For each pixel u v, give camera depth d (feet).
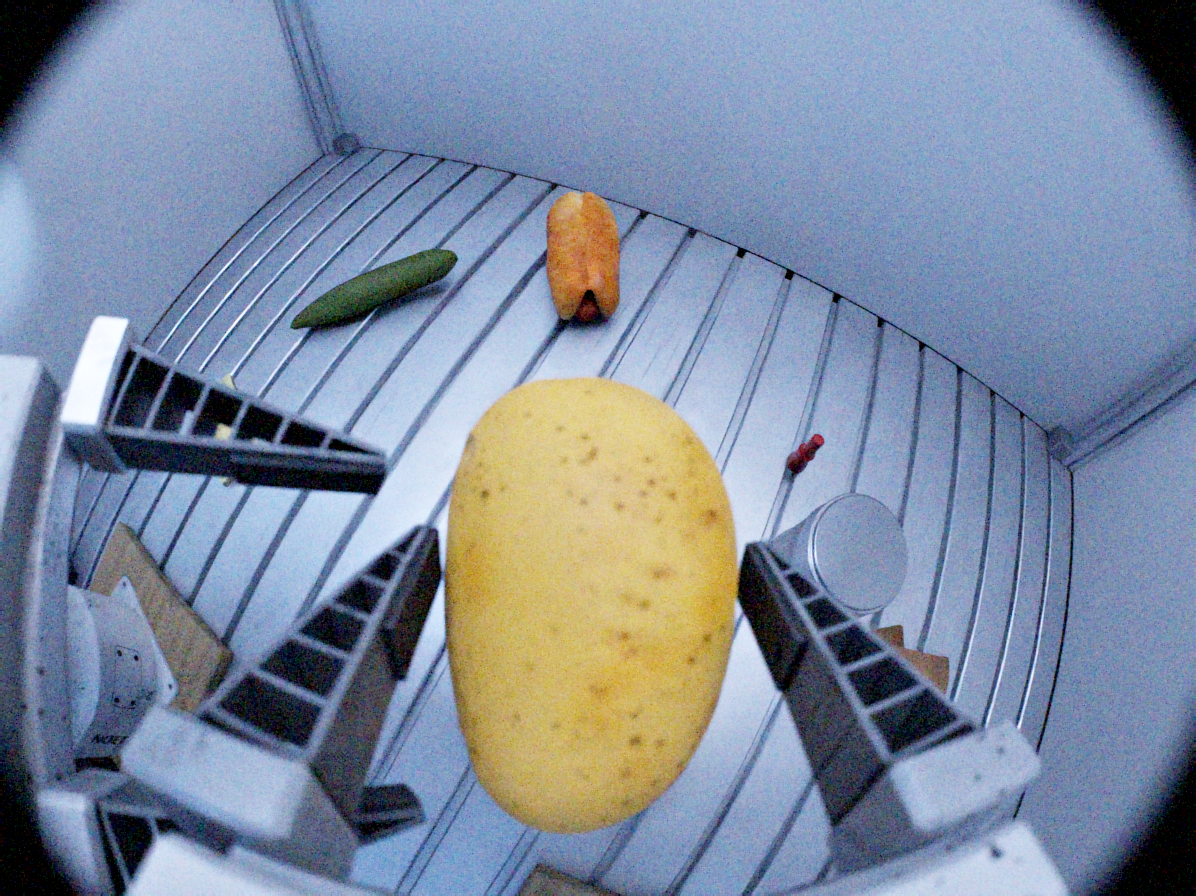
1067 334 0.960
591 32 1.013
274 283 1.458
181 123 0.998
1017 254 0.910
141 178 0.973
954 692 0.958
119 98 0.689
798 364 1.332
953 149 0.807
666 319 1.374
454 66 1.267
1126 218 0.554
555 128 1.400
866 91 0.824
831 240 1.300
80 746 0.518
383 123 1.626
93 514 1.043
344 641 0.228
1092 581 0.937
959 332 1.270
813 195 1.199
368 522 1.107
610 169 1.475
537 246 1.484
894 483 1.190
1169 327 0.624
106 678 0.619
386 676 0.222
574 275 1.223
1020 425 1.298
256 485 0.270
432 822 0.826
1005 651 0.983
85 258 0.899
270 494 1.122
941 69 0.644
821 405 1.279
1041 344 1.064
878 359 1.379
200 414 0.228
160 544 1.034
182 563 1.020
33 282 0.715
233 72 1.057
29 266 0.675
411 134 1.643
